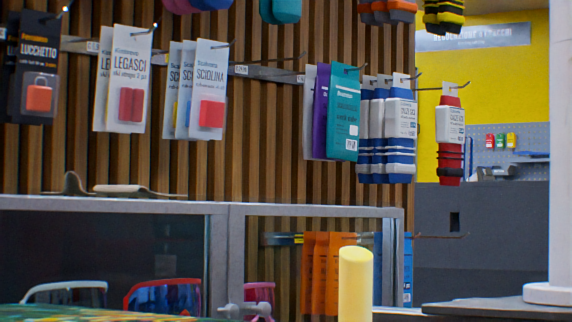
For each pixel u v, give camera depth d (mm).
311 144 2750
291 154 2909
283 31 2875
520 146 8298
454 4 3088
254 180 2774
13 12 2087
